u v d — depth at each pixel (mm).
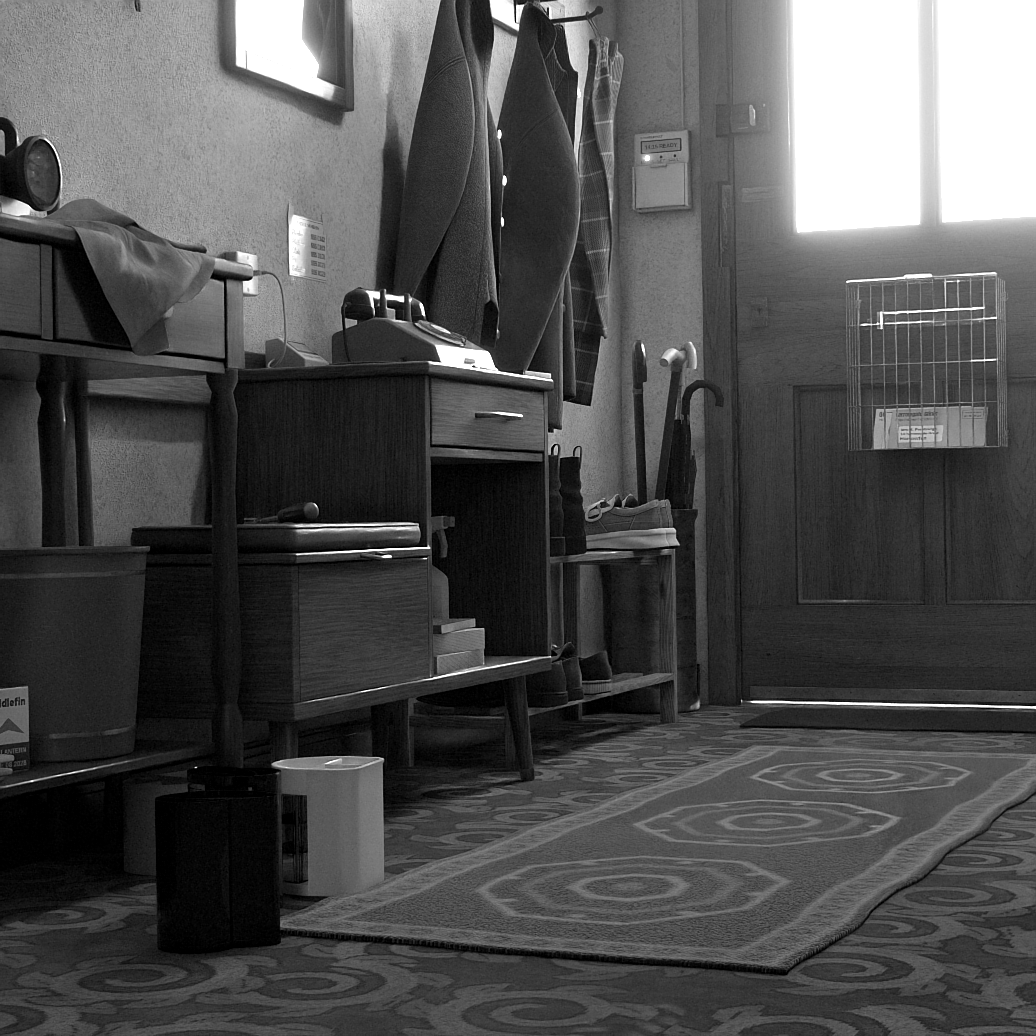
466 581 3682
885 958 2131
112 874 2712
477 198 3806
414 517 3179
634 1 5061
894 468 4837
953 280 4745
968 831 2929
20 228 2276
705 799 3299
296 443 3256
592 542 4352
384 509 3198
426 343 3429
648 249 5051
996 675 4737
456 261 3793
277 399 3268
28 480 2843
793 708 4807
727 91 4966
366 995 2002
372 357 3477
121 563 2546
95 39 3007
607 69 4555
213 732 2723
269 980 2073
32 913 2449
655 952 2153
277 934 2245
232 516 2725
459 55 3808
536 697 3797
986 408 4729
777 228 4928
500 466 3656
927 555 4797
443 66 3812
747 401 4959
